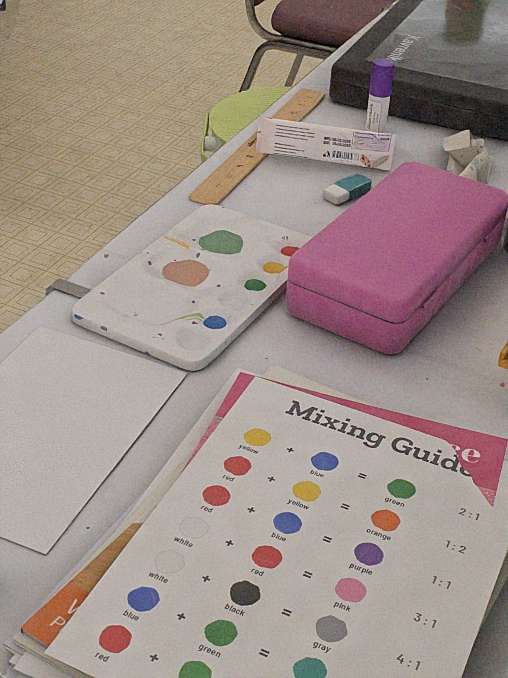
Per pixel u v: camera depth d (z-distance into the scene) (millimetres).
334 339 871
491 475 702
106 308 875
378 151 1100
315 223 1022
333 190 1052
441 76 1214
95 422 773
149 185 2577
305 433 728
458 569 635
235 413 742
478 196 961
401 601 614
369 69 1221
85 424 771
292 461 705
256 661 576
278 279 921
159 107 2942
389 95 1130
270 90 2193
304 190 1075
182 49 3294
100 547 649
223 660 576
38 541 678
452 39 1310
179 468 709
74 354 837
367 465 705
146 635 586
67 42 3299
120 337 848
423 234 902
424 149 1162
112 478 729
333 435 728
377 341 848
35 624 594
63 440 756
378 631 596
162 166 2660
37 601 642
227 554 637
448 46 1291
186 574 623
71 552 674
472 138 1158
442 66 1238
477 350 868
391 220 919
